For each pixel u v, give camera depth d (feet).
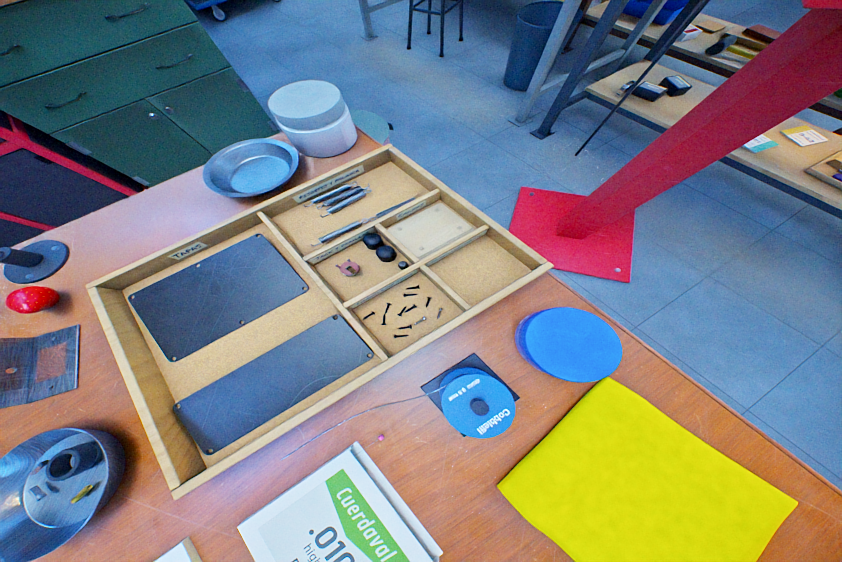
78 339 0.853
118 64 2.755
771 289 3.112
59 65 2.558
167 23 2.688
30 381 0.804
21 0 2.151
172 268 0.924
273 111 0.937
